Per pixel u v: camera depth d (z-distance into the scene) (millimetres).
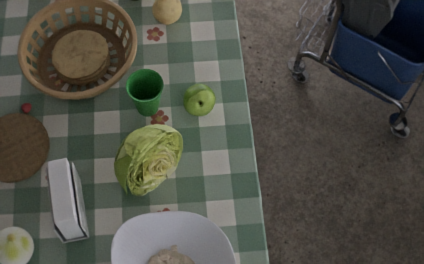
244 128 1383
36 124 1362
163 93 1421
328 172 2151
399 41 2260
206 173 1330
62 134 1365
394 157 2184
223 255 1203
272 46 2396
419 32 2161
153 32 1501
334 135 2220
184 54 1472
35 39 1430
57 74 1422
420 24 2127
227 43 1490
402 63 1917
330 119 2251
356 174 2150
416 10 2087
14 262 1172
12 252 1166
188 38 1495
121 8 1428
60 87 1420
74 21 1513
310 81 2325
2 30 1497
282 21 2455
